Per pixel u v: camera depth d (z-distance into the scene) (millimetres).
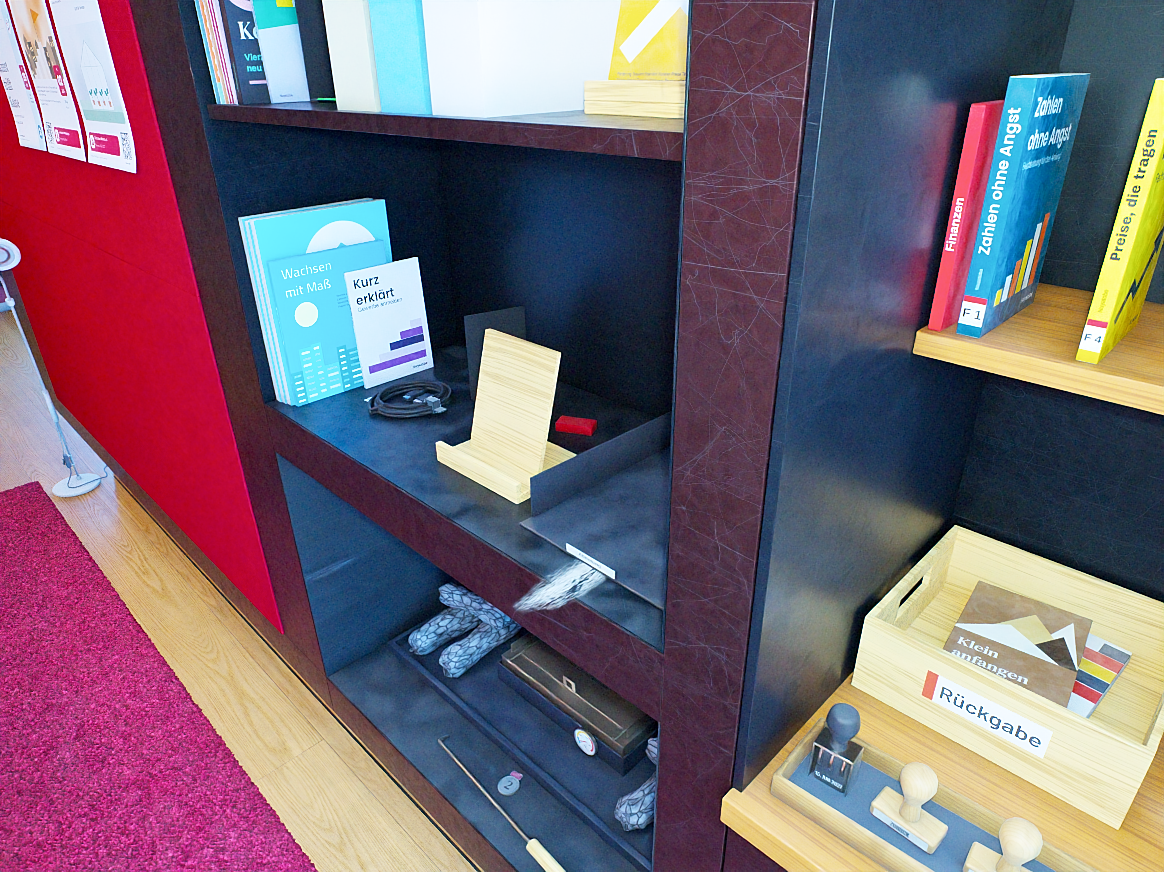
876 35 477
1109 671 818
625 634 784
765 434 570
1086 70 729
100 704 2063
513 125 665
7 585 2542
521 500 1010
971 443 934
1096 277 781
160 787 1826
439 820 1403
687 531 666
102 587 2533
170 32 1088
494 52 702
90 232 1765
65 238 1970
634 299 1187
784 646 696
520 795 1344
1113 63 712
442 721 1499
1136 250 577
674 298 1129
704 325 577
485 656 1654
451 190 1424
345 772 1875
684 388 613
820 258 515
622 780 1364
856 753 710
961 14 553
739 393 575
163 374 1715
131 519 2938
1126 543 845
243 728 2003
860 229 544
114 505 3034
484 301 1467
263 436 1380
